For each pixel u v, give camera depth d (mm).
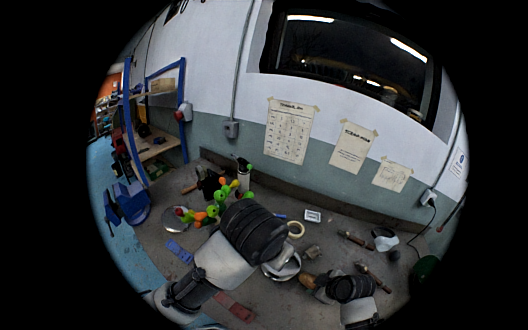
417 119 329
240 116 632
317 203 630
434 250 385
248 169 555
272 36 524
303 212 594
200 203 519
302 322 172
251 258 108
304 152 583
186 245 331
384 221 513
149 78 841
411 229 446
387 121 384
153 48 669
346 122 460
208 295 88
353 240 443
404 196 449
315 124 515
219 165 799
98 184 763
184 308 60
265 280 300
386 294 193
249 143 679
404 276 231
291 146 595
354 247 428
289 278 295
